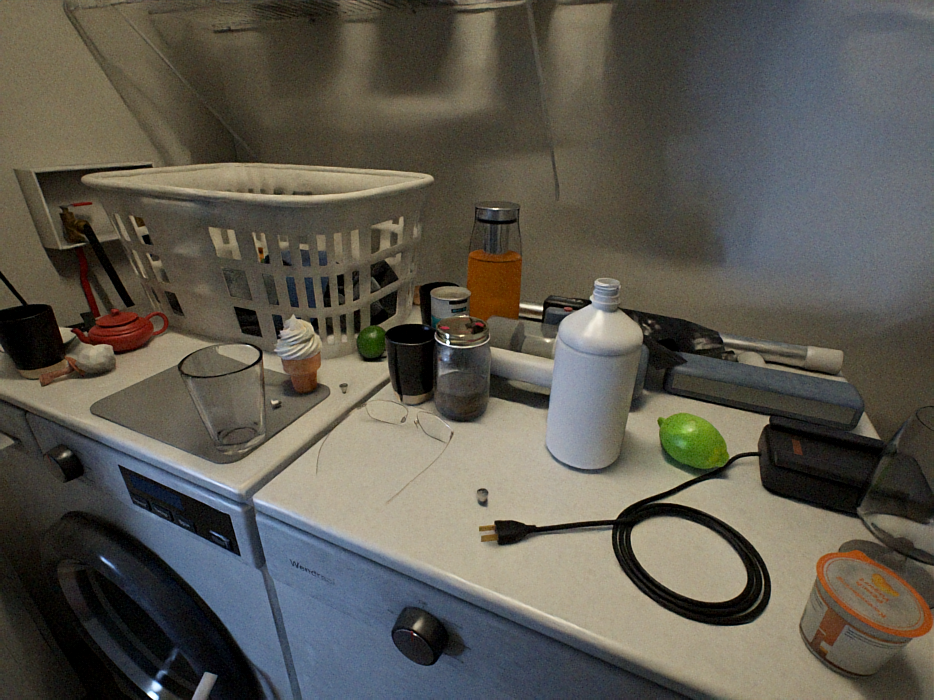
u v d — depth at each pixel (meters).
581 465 0.555
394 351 0.646
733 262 1.025
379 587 0.478
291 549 0.524
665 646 0.376
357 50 1.192
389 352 0.656
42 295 1.099
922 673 0.360
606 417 0.523
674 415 0.577
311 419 0.654
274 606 0.624
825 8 0.812
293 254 0.708
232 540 0.576
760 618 0.398
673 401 0.710
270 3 1.074
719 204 0.993
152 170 0.980
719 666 0.363
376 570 0.471
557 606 0.406
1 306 1.035
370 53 1.181
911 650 0.376
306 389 0.705
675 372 0.706
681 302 1.103
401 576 0.461
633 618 0.397
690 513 0.494
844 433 0.556
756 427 0.651
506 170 1.153
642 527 0.487
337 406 0.685
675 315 1.120
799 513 0.507
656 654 0.370
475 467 0.568
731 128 0.933
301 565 0.529
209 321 0.870
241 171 1.132
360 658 0.571
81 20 1.064
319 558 0.506
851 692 0.347
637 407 0.693
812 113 0.873
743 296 1.043
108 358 0.750
